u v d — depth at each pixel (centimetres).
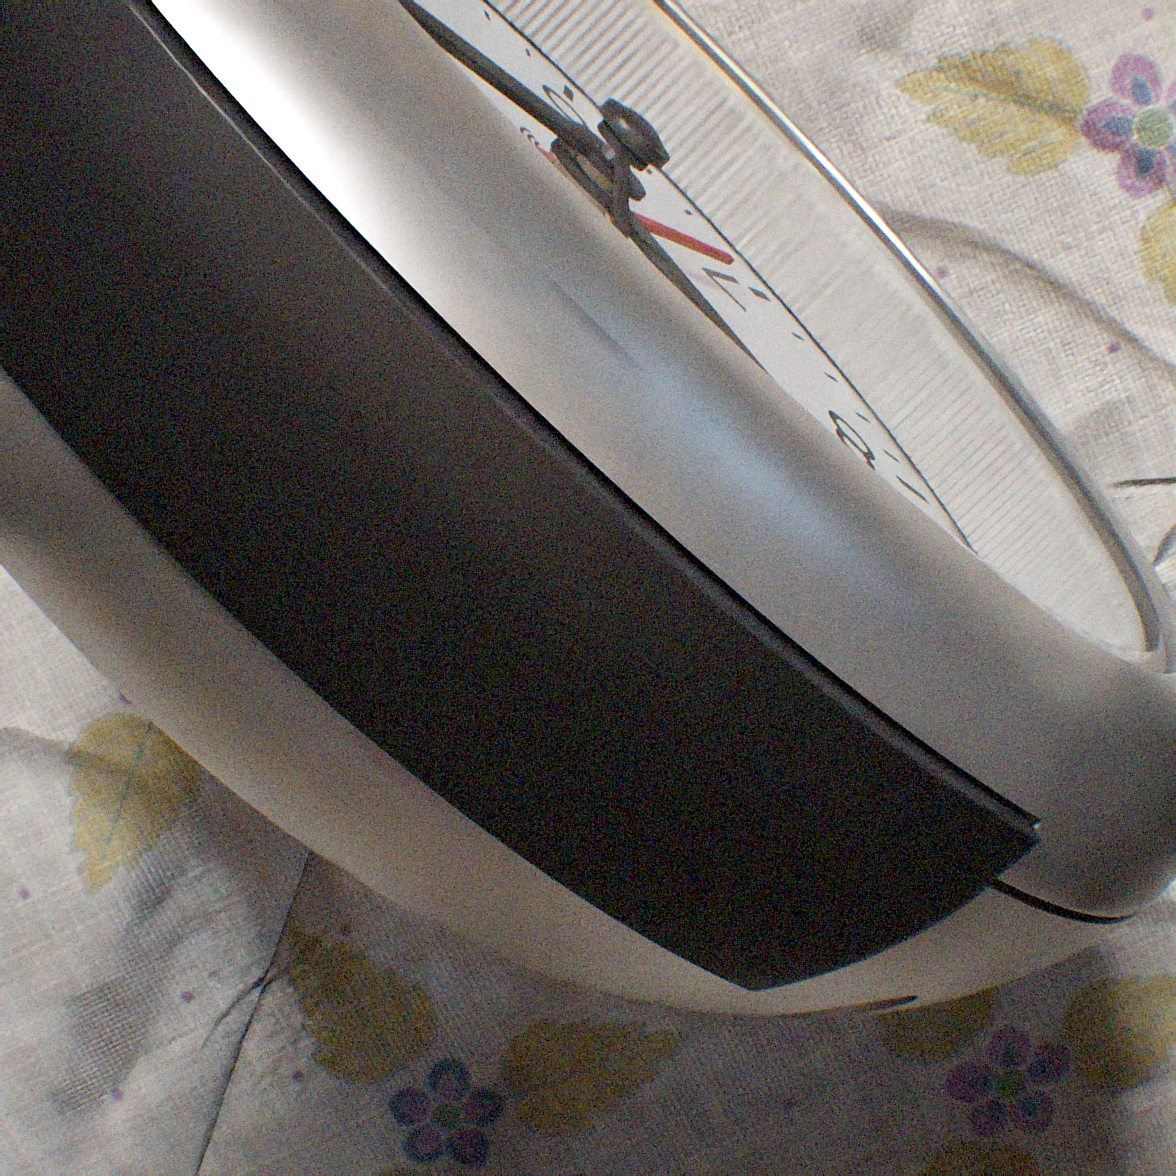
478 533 12.3
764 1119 25.3
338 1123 24.9
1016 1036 25.3
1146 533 24.2
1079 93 23.2
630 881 13.5
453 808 13.4
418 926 24.5
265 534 12.5
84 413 12.7
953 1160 25.6
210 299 12.2
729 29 22.8
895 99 23.1
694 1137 25.3
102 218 12.3
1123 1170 25.8
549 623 12.5
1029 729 13.8
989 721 13.6
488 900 14.1
